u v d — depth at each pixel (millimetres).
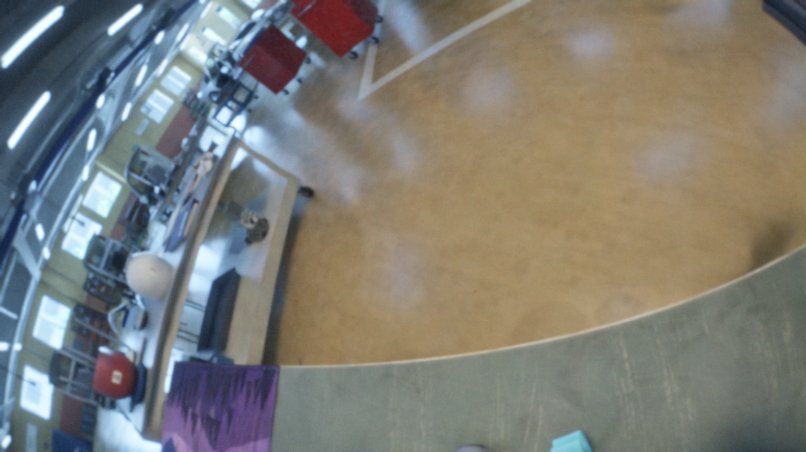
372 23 2993
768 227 528
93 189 10704
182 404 585
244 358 1557
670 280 731
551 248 1056
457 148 1597
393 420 275
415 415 264
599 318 841
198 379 576
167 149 14359
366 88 2656
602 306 851
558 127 1248
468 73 1832
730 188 666
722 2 787
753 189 598
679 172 821
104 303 9735
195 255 1516
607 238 931
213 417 475
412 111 2021
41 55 3399
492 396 231
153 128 13893
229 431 426
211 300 2097
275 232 1985
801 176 448
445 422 244
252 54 3745
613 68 1161
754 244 555
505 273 1134
